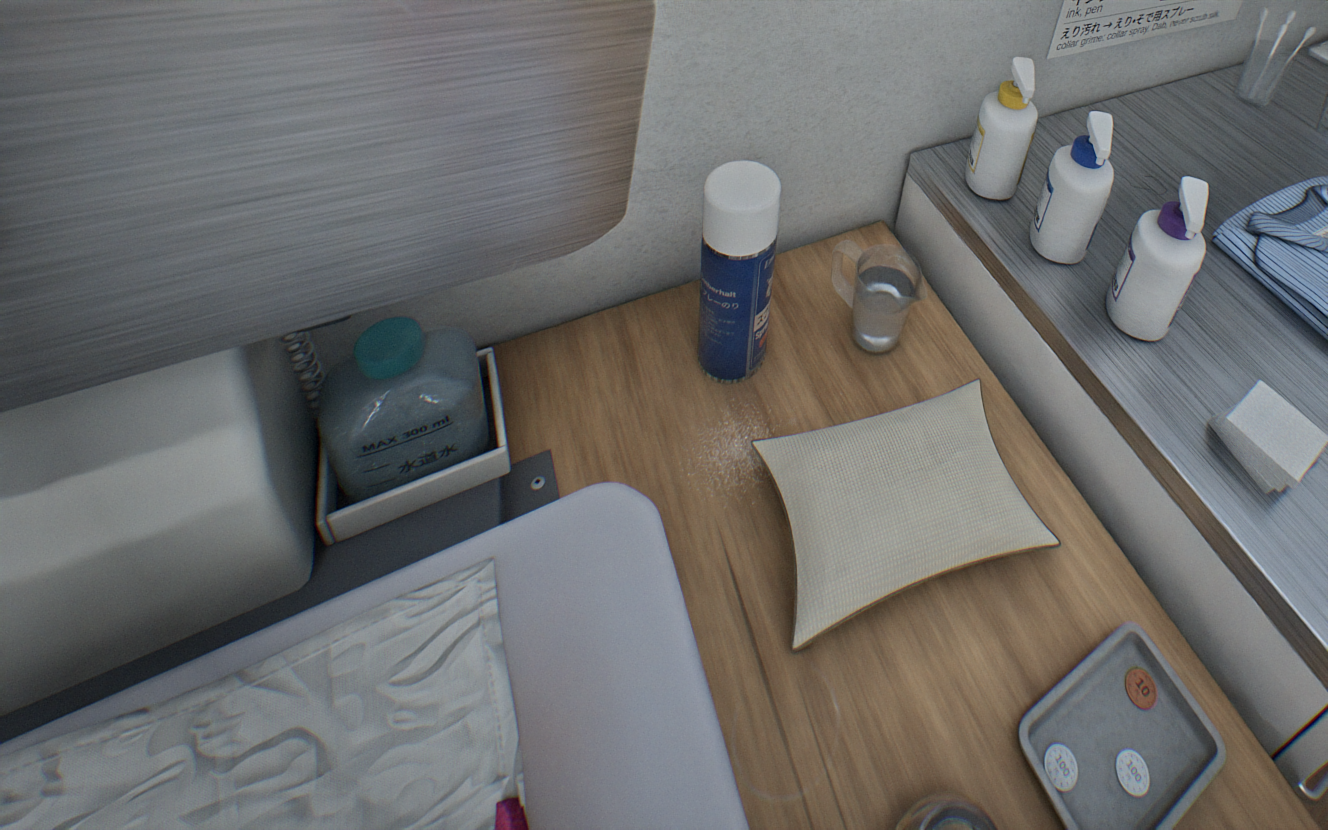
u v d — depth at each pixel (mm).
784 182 784
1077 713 507
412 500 507
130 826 321
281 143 236
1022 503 578
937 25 787
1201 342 686
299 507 465
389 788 343
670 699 387
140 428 390
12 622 375
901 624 538
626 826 346
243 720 354
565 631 404
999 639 540
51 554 372
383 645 386
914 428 600
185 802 329
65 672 407
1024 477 648
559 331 694
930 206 836
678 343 705
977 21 818
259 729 352
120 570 393
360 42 216
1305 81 1187
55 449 374
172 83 199
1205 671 545
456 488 524
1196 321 707
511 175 309
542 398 637
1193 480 567
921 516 544
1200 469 576
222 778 337
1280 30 1018
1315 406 646
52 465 373
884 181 876
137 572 399
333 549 488
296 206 264
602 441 614
